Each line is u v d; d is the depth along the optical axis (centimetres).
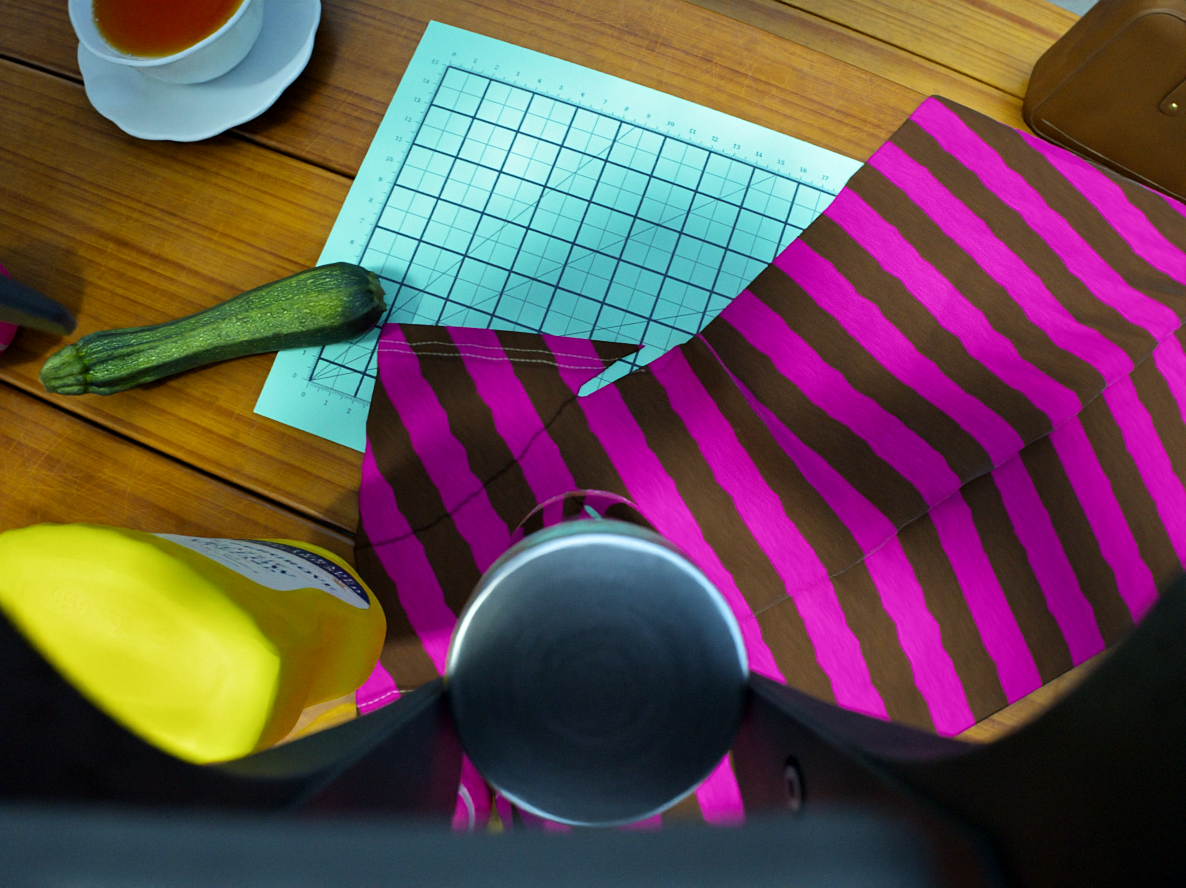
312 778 7.3
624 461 39.9
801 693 11.2
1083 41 65.0
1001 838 5.3
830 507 38.5
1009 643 39.5
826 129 43.4
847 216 42.1
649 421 40.2
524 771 12.1
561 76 43.0
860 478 39.4
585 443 39.9
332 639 27.2
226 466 39.7
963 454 38.9
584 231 41.8
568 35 43.7
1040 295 42.0
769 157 42.7
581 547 12.0
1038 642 39.5
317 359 40.4
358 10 43.6
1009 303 41.8
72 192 41.6
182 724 19.9
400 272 41.2
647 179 42.3
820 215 42.2
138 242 41.3
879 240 42.0
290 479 39.8
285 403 40.0
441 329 40.6
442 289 41.1
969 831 5.7
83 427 39.8
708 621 12.1
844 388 40.7
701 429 40.2
